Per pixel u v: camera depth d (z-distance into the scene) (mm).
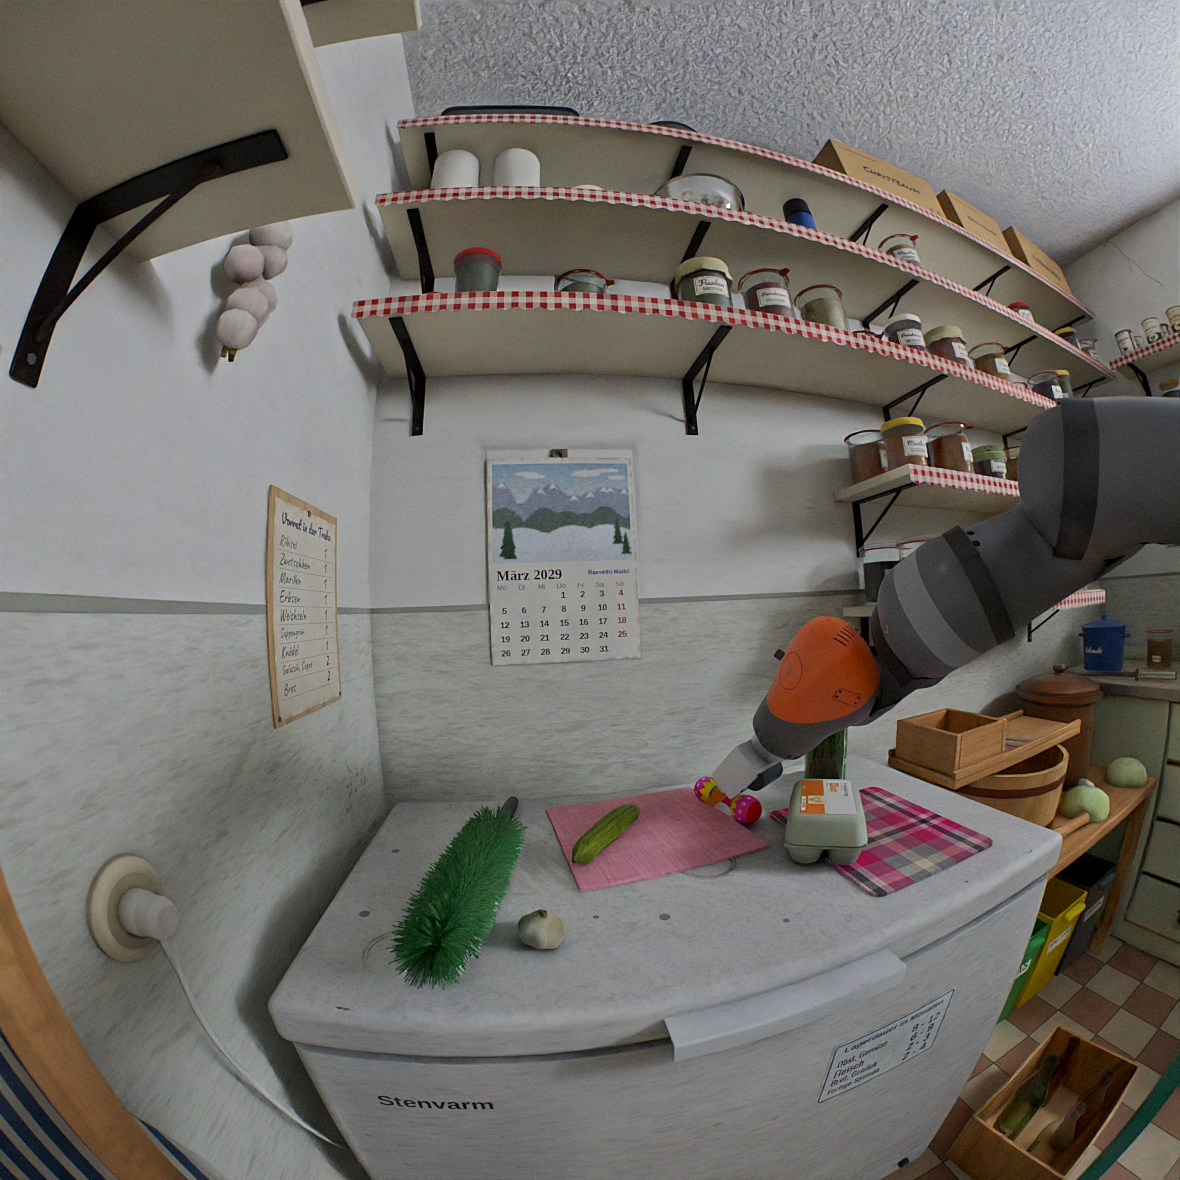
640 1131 291
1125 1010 401
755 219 749
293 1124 249
